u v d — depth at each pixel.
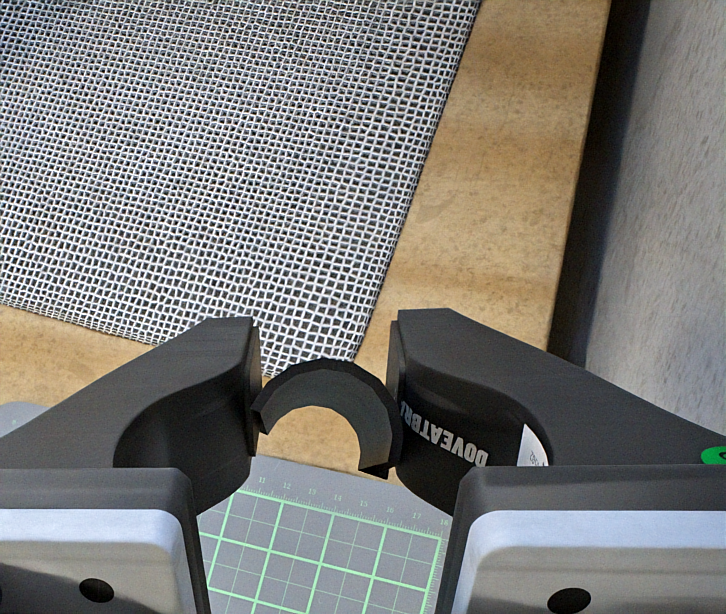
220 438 0.101
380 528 0.310
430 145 0.332
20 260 0.366
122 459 0.083
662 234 0.264
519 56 0.330
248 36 0.357
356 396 0.104
